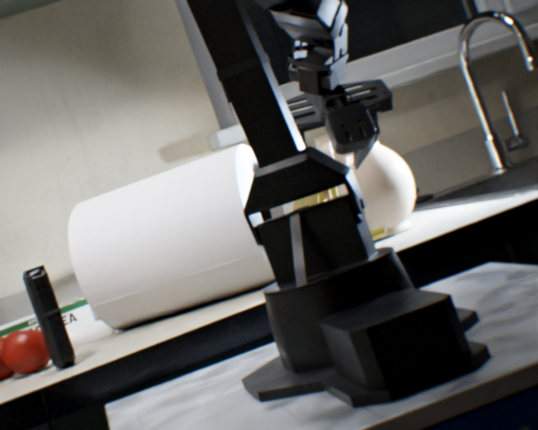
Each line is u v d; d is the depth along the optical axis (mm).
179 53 1922
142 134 1892
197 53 1986
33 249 1832
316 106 1261
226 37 913
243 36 908
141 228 1397
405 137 1996
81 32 1888
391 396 749
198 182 1386
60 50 1877
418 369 760
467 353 770
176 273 1388
